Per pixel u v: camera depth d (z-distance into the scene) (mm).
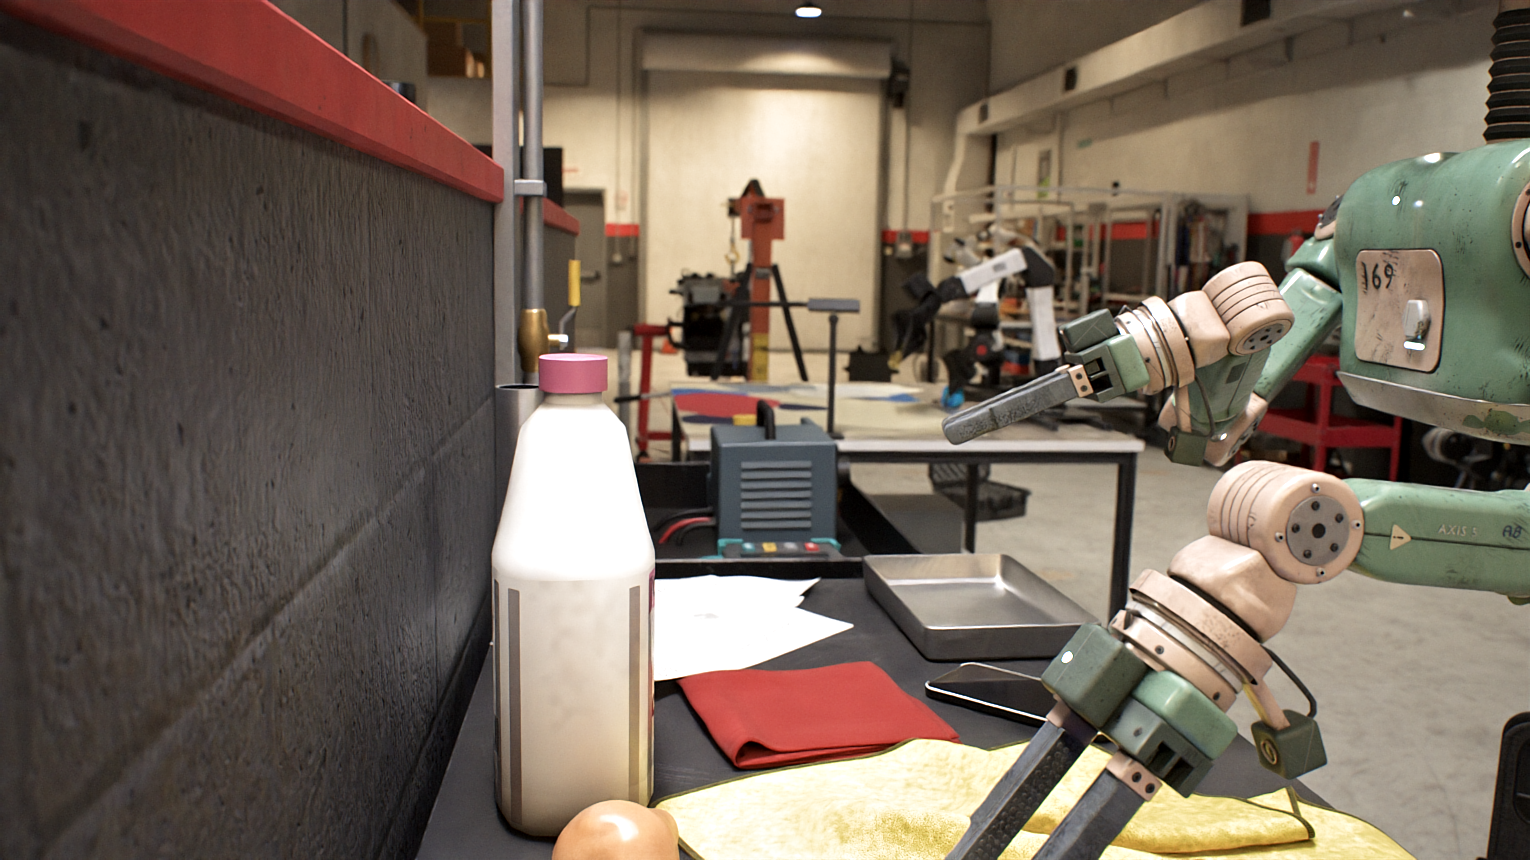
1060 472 7246
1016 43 14588
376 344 686
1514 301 770
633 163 15585
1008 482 6878
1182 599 521
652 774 766
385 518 714
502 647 716
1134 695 522
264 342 473
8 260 275
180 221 382
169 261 373
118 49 321
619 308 15857
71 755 307
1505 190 761
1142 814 764
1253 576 523
